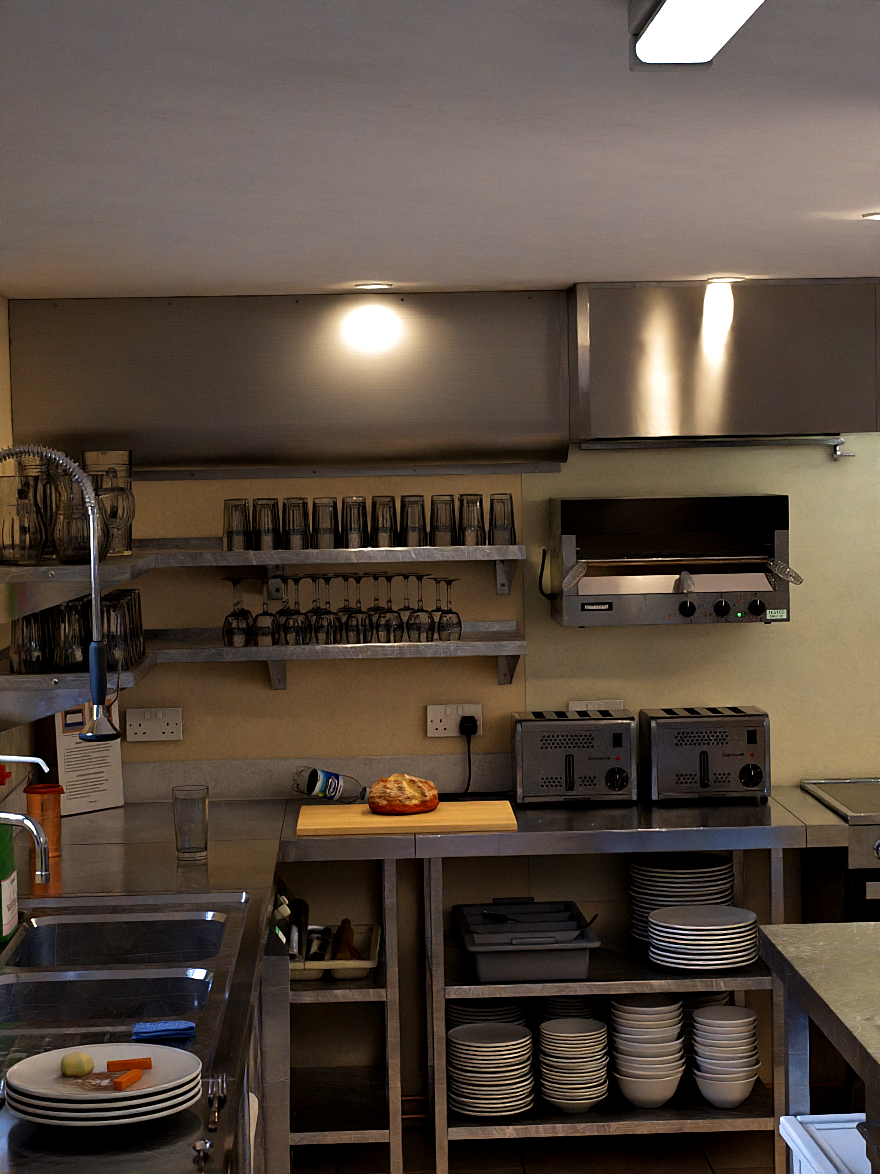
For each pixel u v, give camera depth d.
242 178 3.355
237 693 6.068
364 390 5.775
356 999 5.506
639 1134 6.053
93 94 2.563
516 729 5.829
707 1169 5.749
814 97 2.693
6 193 3.485
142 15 2.115
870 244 4.670
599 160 3.231
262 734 6.076
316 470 6.037
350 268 4.995
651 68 2.106
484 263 4.935
